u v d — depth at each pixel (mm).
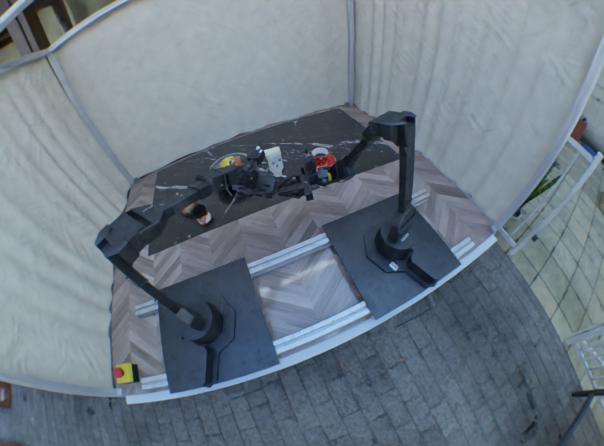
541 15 183
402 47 797
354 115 1346
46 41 413
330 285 689
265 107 1287
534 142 436
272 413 963
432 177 923
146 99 939
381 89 1099
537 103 367
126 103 889
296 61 1110
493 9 313
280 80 1168
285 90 1228
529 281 1112
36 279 375
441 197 845
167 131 1137
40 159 486
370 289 616
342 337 585
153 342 613
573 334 658
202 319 514
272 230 852
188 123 1149
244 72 1061
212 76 1011
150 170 1255
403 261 644
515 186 576
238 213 928
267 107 1290
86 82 682
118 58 701
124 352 586
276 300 680
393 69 935
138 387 508
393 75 958
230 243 838
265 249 803
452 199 830
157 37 725
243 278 691
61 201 586
